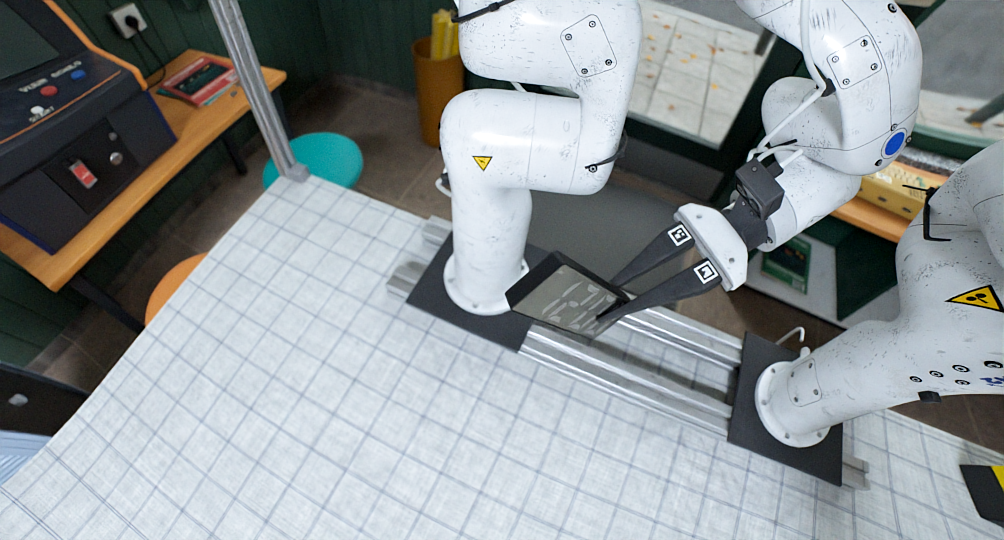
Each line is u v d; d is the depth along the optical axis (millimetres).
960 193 312
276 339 634
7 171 734
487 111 379
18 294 1185
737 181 355
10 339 1208
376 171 1907
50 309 1292
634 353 630
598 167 380
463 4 324
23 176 767
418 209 1784
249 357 616
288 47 1906
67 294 1334
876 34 257
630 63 318
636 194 1845
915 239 355
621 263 1642
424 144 2010
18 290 1181
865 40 258
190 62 1359
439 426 569
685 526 491
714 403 545
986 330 278
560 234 1717
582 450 551
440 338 642
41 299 1254
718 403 544
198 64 1328
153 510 483
